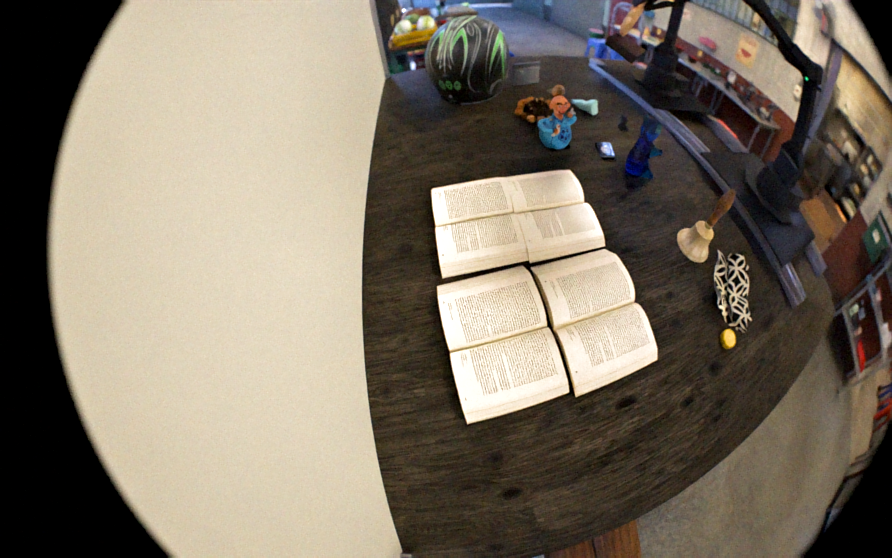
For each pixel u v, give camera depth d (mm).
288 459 136
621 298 390
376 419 321
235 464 81
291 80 249
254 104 178
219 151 135
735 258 405
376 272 456
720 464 748
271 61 195
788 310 347
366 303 424
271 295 195
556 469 277
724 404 284
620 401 322
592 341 353
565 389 333
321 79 346
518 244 455
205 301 112
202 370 92
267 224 205
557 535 217
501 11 6839
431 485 270
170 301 79
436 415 328
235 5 99
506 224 472
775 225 426
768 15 143
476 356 353
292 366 197
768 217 441
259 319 170
